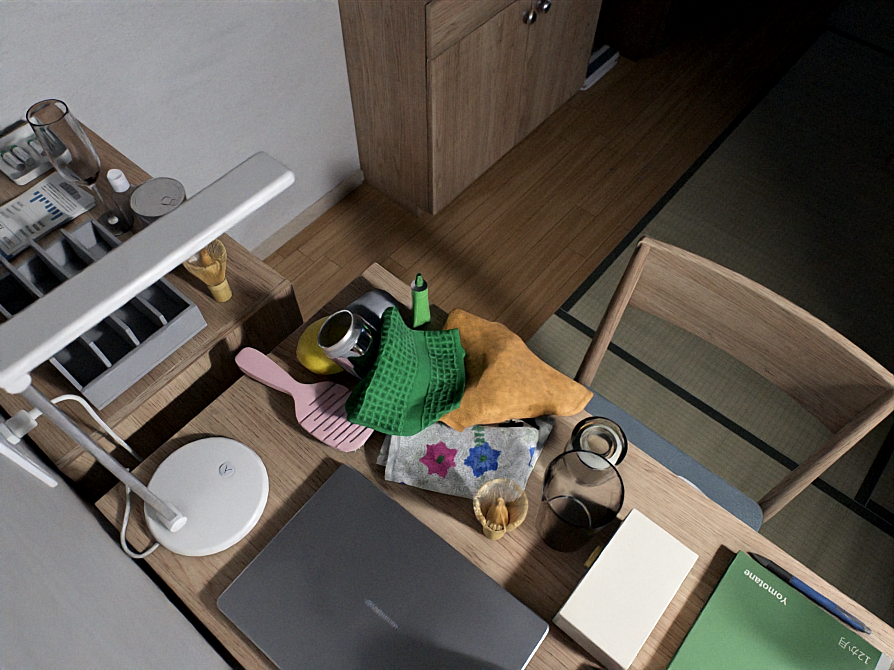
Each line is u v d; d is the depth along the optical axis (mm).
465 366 887
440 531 796
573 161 2163
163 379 902
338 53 1702
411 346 864
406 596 740
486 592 743
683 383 1728
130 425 886
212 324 951
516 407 835
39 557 442
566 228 2008
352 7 1578
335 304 971
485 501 753
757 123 2273
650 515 810
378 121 1821
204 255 894
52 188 1080
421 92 1617
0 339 469
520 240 1981
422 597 739
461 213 2035
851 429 921
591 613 700
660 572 723
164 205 928
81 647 358
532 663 721
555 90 2128
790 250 1973
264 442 855
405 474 813
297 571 753
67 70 1193
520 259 1942
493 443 820
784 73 2420
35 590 374
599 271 1921
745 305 957
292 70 1612
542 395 854
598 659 718
